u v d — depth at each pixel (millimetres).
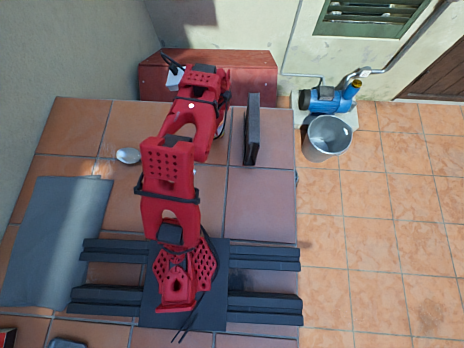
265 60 965
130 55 902
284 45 1159
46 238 439
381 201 1317
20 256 425
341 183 1354
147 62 915
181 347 382
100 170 485
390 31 1054
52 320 399
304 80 1395
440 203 1310
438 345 1092
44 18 510
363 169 1381
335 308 1146
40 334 390
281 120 520
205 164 490
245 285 411
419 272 1195
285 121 519
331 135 1359
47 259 426
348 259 1219
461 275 1189
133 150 492
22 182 483
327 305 1151
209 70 296
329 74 1332
